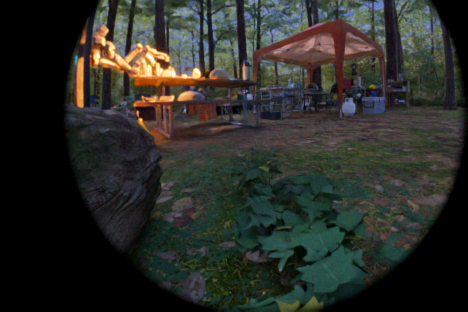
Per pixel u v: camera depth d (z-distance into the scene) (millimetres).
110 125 329
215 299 290
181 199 693
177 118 5125
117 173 257
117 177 252
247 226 389
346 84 4900
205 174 962
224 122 3498
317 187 436
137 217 321
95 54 1557
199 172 995
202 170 1025
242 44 10871
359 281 189
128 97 11880
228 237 486
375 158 1122
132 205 287
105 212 209
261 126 2888
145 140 503
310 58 7337
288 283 334
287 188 621
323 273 191
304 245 250
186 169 1043
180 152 1426
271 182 606
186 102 1853
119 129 356
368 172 913
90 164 213
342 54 3509
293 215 396
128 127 458
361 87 5249
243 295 305
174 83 2490
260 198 465
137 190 319
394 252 265
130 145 375
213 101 2045
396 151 1237
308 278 183
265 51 5350
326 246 249
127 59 1824
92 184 190
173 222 547
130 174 331
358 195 686
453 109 5302
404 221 489
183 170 1026
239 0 10555
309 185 543
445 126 2145
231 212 615
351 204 626
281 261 273
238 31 10795
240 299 295
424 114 4083
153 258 384
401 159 1059
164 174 961
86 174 195
